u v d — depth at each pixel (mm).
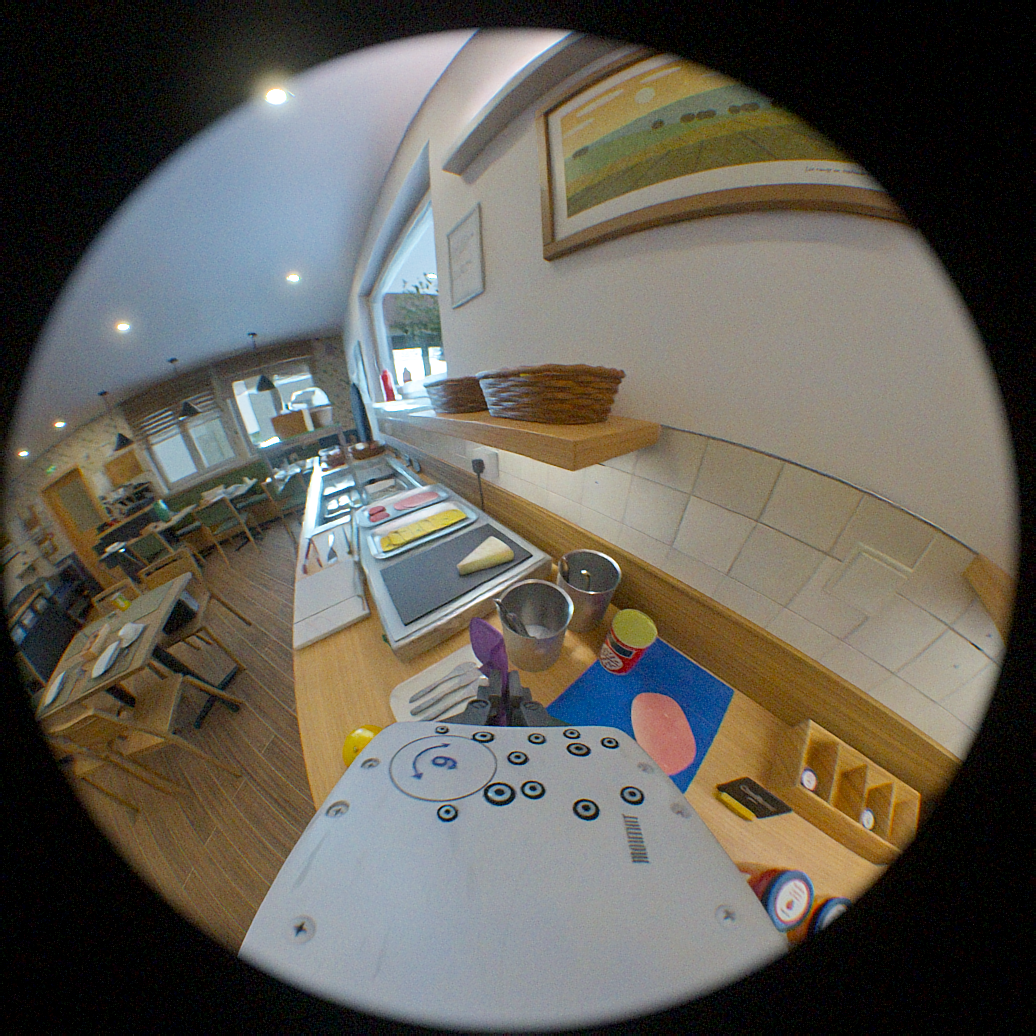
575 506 517
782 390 167
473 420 331
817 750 158
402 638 389
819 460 160
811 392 142
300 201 407
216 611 1435
